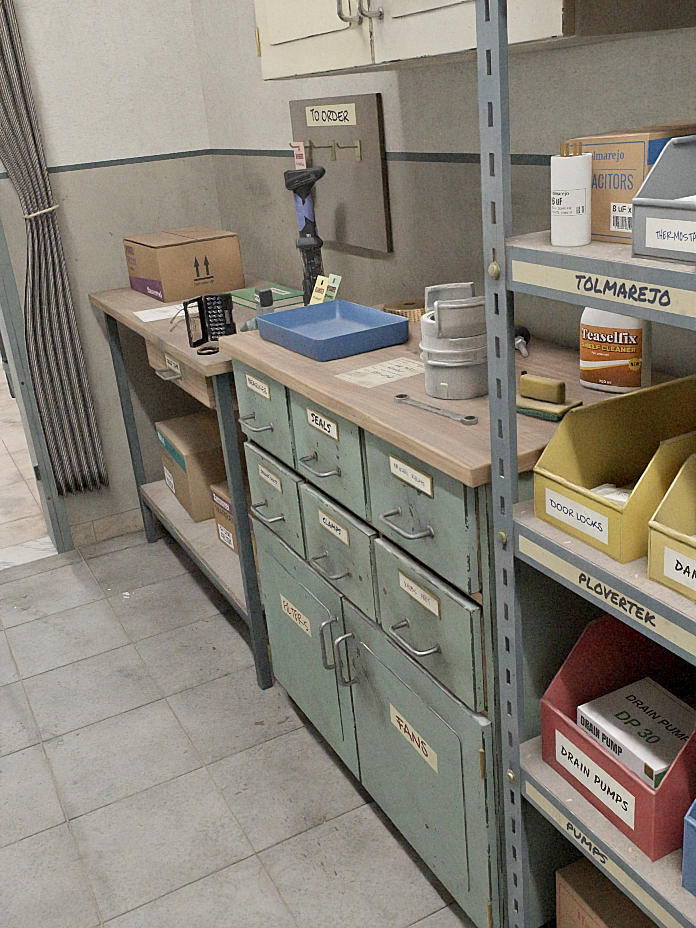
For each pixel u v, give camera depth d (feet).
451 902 5.494
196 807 6.427
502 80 3.237
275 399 5.748
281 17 5.468
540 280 3.171
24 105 8.707
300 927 5.427
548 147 5.157
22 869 6.049
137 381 10.238
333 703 6.164
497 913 4.805
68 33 8.940
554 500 3.541
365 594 5.230
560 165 3.037
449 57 4.445
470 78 5.627
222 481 8.550
